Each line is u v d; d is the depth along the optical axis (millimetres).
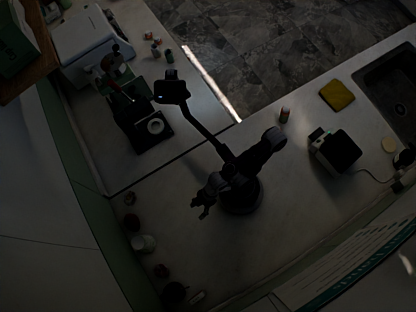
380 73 1456
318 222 1170
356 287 388
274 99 2336
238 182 964
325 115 1302
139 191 1278
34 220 619
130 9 1607
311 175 1230
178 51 1474
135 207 1259
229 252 1171
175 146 1323
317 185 1215
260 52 2480
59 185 871
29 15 795
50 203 747
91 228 919
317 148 1181
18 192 612
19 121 804
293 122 1306
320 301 424
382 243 496
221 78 2434
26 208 612
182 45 2574
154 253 1195
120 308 766
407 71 1480
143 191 1277
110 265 886
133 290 931
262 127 1312
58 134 1098
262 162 908
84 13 1329
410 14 2449
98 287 727
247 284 1126
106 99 1420
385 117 1268
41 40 748
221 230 1200
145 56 1485
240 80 2413
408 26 1420
